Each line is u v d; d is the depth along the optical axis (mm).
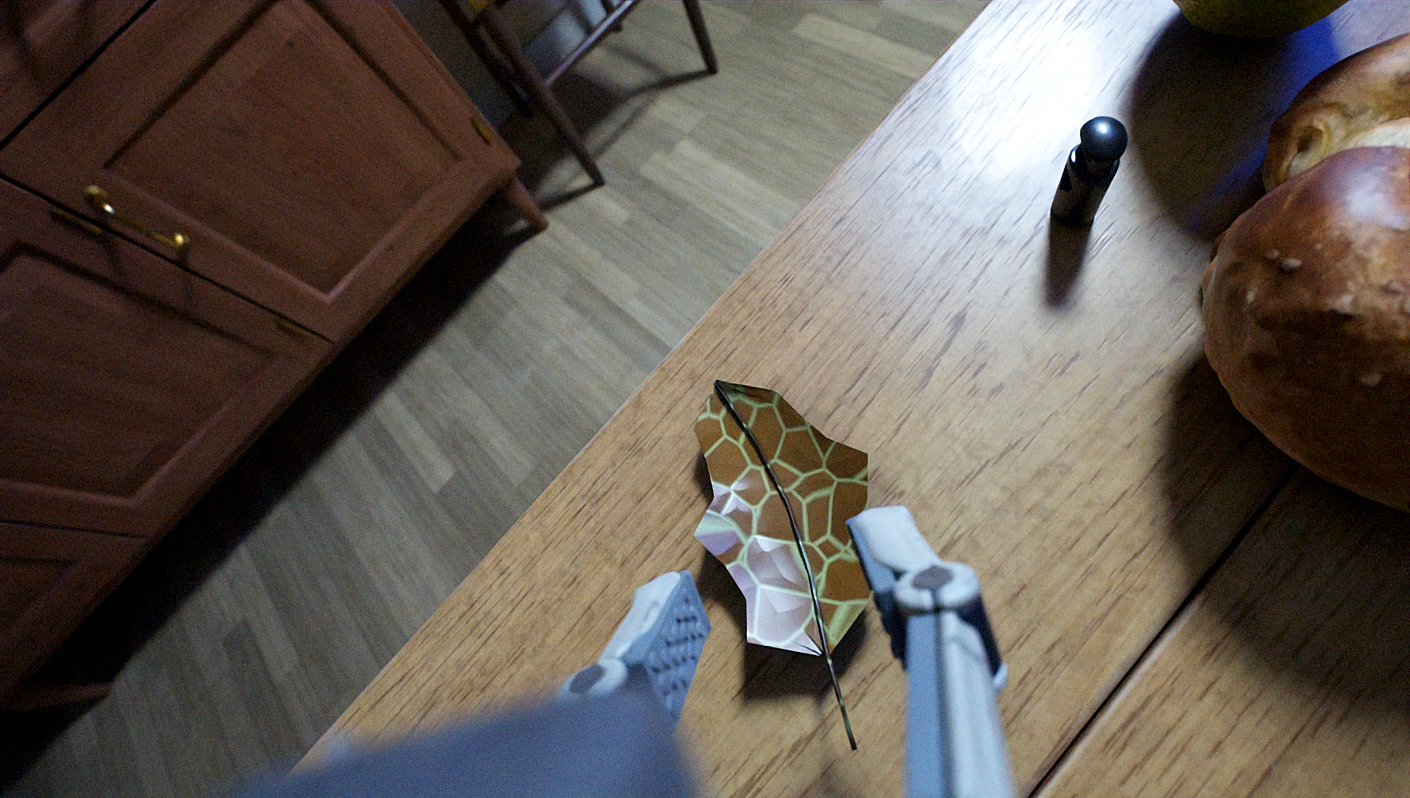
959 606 74
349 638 1105
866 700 151
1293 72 174
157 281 838
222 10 724
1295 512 138
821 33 1279
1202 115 178
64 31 647
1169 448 150
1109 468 153
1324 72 145
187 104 756
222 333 944
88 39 663
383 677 196
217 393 989
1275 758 125
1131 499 149
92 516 961
